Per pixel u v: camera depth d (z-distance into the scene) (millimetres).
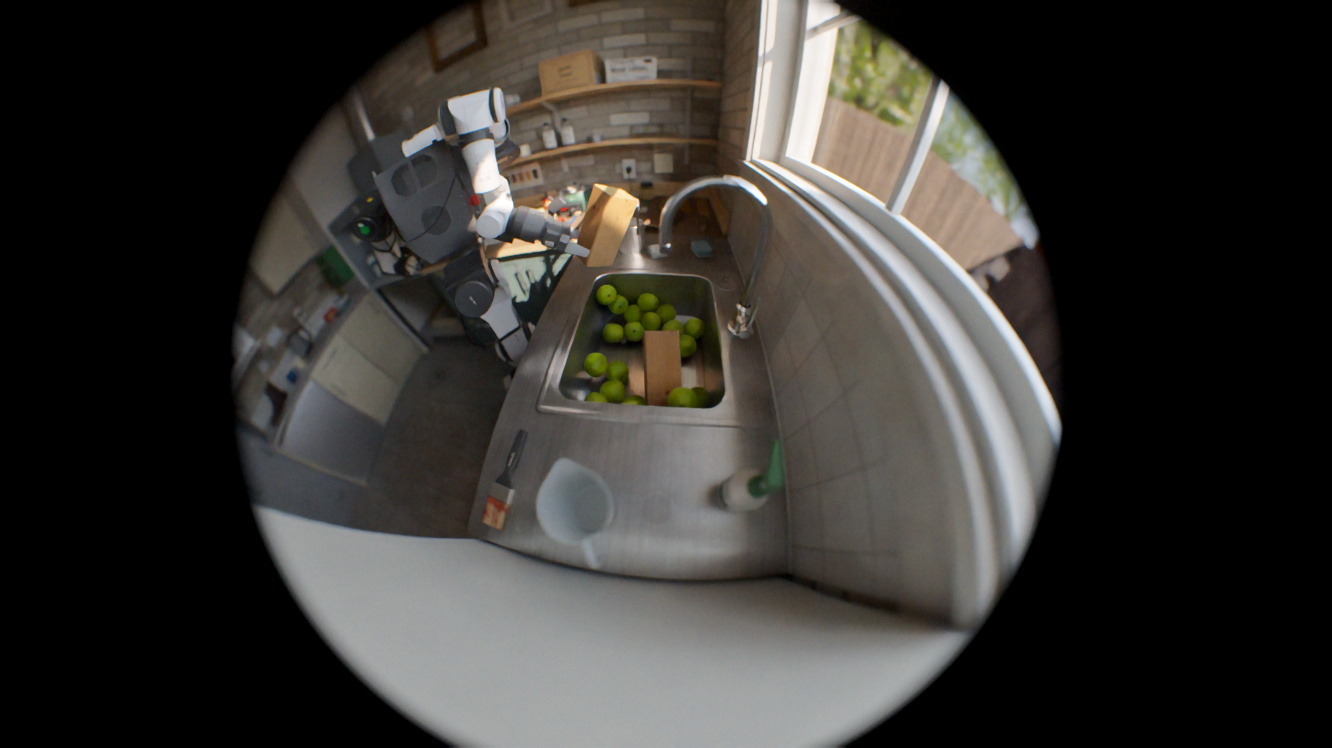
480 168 316
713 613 182
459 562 197
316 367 741
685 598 232
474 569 195
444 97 549
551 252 1039
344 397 988
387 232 393
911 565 96
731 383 500
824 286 289
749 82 385
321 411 766
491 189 369
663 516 368
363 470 1079
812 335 337
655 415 468
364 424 1147
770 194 430
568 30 400
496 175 356
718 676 78
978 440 75
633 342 798
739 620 158
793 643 99
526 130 870
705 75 617
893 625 69
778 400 458
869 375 205
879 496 167
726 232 894
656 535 350
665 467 415
